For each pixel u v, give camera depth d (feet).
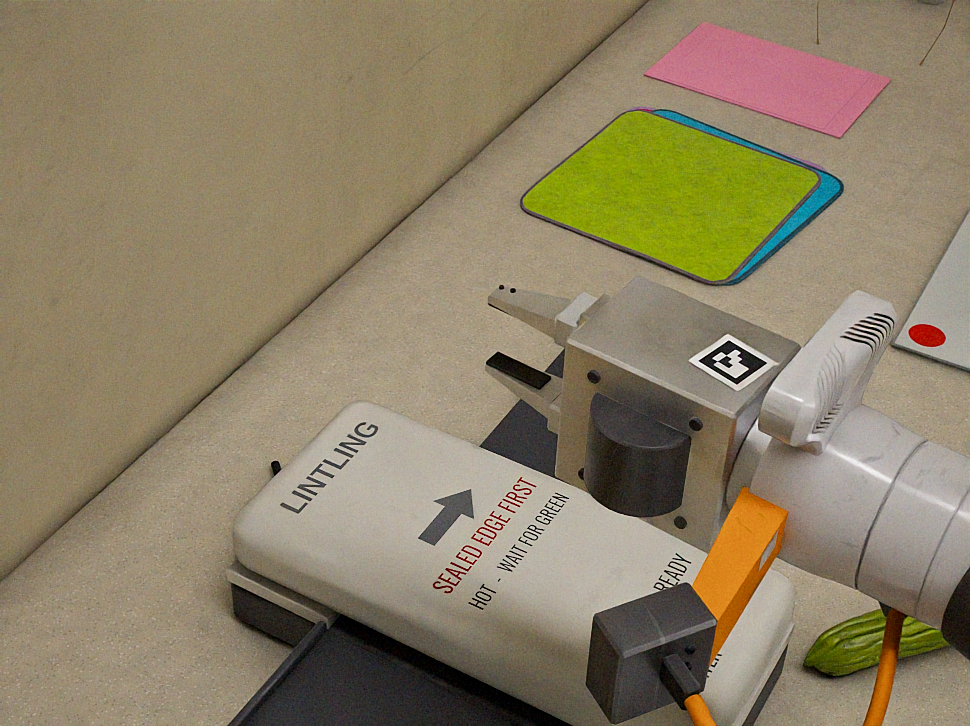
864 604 3.478
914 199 4.744
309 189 4.069
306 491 3.244
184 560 3.521
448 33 4.448
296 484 3.261
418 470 3.304
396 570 3.083
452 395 3.984
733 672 2.920
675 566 3.113
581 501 3.247
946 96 5.231
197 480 3.719
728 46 5.441
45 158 3.121
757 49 5.430
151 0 3.240
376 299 4.283
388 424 3.413
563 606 3.024
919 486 2.037
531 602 3.029
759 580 2.082
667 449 2.140
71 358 3.424
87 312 3.417
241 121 3.685
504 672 2.971
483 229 4.556
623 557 3.128
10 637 3.336
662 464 2.157
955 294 4.345
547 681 2.925
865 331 2.089
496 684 3.009
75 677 3.259
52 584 3.454
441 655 3.047
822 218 4.650
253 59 3.640
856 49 5.466
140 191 3.434
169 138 3.460
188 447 3.807
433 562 3.103
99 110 3.216
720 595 1.965
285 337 4.145
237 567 3.284
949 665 3.351
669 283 4.379
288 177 3.957
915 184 4.808
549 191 4.680
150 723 3.175
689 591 1.935
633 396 2.183
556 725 3.039
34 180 3.115
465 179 4.757
